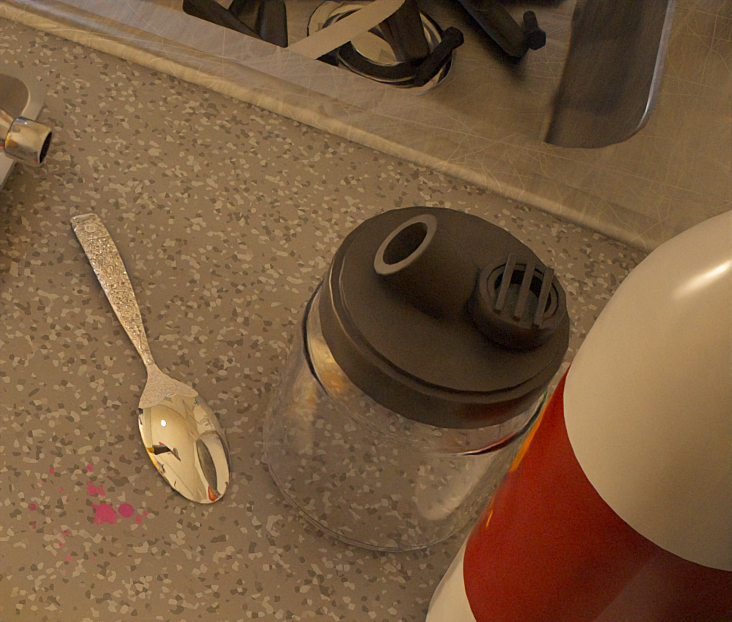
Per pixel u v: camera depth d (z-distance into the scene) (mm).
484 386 442
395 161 614
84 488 517
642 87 678
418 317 453
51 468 518
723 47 678
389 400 450
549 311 445
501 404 444
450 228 473
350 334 449
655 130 641
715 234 342
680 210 618
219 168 600
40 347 544
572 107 843
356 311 451
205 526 515
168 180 593
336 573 511
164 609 497
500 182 610
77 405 534
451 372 444
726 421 334
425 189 608
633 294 358
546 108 891
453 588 471
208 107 617
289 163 606
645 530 368
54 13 629
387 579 512
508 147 623
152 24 635
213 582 504
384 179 608
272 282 573
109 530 509
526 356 450
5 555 500
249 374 549
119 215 581
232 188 595
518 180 612
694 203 621
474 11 917
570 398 383
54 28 627
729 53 676
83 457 523
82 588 497
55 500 513
